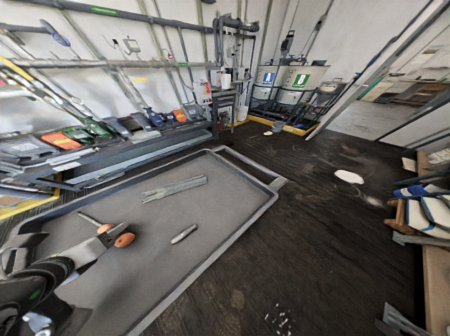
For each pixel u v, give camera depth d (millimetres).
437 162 1332
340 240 864
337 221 969
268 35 1801
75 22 836
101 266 250
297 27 1725
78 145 1063
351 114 3092
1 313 107
